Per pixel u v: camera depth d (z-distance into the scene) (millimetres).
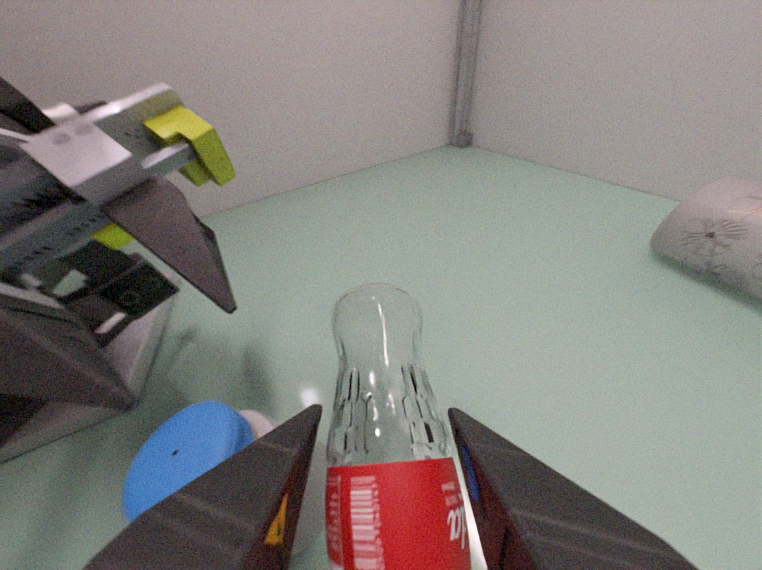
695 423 153
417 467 76
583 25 343
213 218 517
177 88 406
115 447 197
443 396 187
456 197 420
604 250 274
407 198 446
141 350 246
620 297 227
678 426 153
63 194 102
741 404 157
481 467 63
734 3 240
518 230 325
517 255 290
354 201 472
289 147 516
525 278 261
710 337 189
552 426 163
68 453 199
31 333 77
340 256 344
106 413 210
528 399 176
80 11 331
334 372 215
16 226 89
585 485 140
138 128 110
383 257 327
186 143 113
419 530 67
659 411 160
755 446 142
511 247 302
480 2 461
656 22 285
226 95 432
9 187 83
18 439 195
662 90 299
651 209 315
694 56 270
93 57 357
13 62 336
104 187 89
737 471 136
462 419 86
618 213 319
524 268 272
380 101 526
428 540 67
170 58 383
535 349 203
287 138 505
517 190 405
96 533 158
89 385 80
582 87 368
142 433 202
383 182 520
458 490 81
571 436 157
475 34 490
